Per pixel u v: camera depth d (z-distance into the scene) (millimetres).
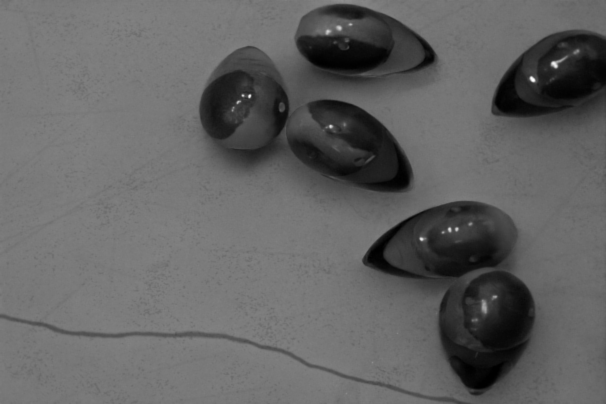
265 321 1028
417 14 1135
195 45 1127
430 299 1033
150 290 1040
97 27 1136
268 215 1064
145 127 1097
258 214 1064
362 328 1025
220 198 1070
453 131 1091
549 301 1031
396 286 1038
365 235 1055
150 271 1046
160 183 1077
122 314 1033
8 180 1080
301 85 1110
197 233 1059
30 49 1128
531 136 1087
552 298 1032
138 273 1046
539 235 1053
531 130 1090
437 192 1069
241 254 1051
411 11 1137
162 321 1030
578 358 1012
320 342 1021
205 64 1120
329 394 1004
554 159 1079
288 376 1011
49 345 1024
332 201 1068
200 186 1075
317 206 1066
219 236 1057
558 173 1074
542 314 1027
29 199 1073
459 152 1083
